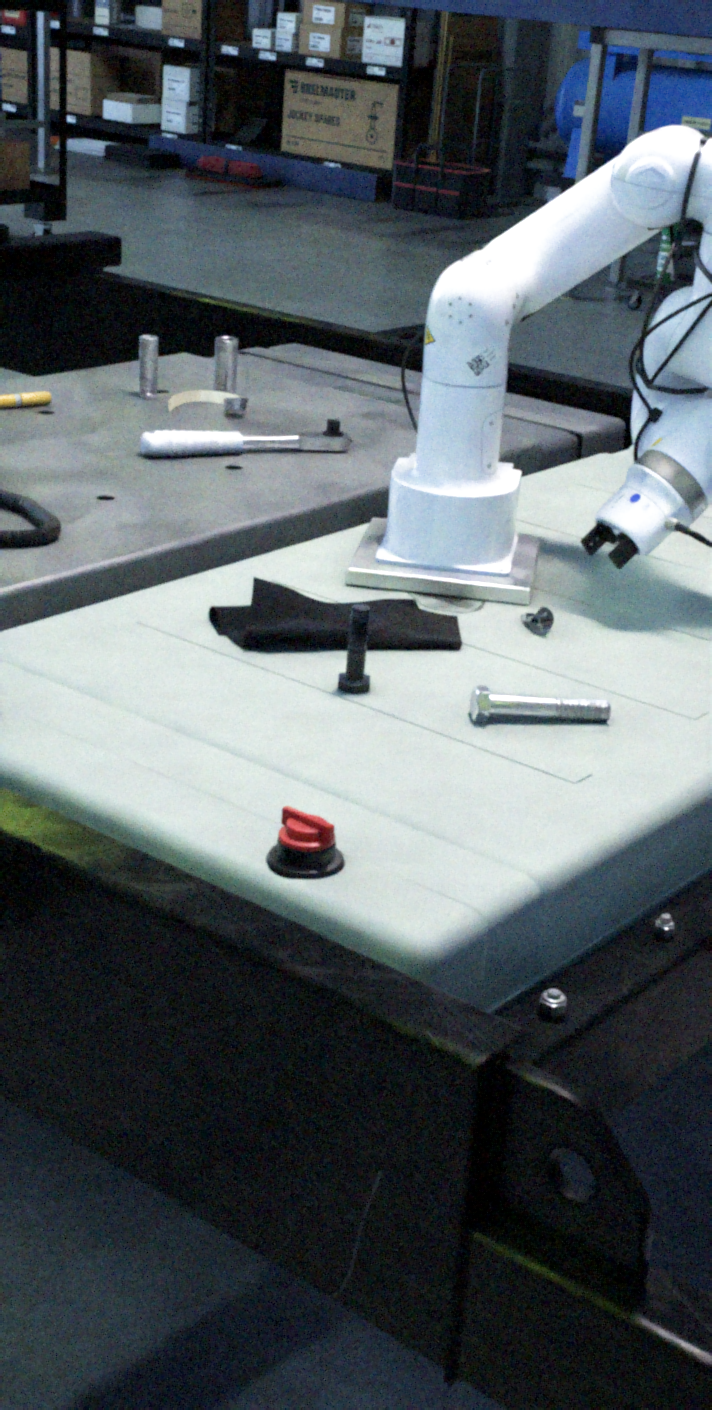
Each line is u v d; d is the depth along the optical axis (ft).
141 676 4.968
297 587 5.732
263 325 9.466
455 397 5.683
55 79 32.115
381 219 26.533
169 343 9.911
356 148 28.447
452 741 4.698
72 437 7.145
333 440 7.172
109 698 4.824
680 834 4.508
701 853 4.640
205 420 7.545
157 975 3.677
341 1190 3.491
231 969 3.535
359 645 4.911
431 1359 3.448
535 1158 3.249
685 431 5.535
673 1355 3.081
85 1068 3.897
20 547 5.846
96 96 31.834
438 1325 3.413
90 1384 5.153
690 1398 3.080
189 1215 5.823
